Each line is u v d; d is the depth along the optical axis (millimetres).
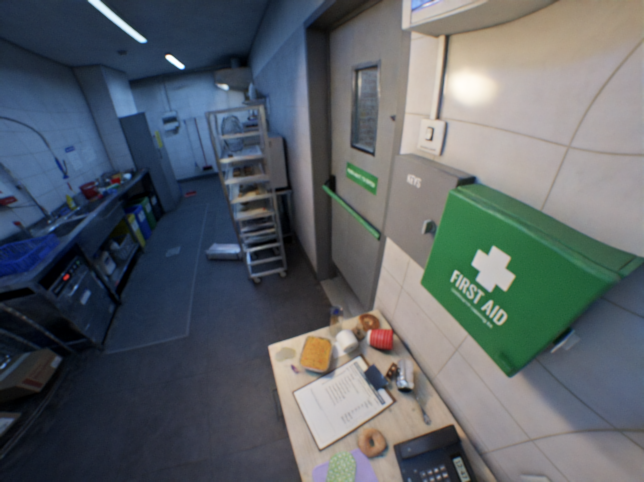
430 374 750
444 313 635
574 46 221
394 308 922
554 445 331
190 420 1201
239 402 1321
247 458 1045
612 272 188
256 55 2845
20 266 1082
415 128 579
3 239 1307
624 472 263
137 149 3149
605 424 265
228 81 3611
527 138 315
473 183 451
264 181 2117
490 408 488
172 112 4373
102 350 1544
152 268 2504
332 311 858
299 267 2454
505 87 320
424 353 769
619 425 254
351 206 1433
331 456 568
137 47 2091
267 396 1359
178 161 5064
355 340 845
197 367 1517
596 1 204
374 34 775
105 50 1950
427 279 524
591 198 243
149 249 2854
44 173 1733
